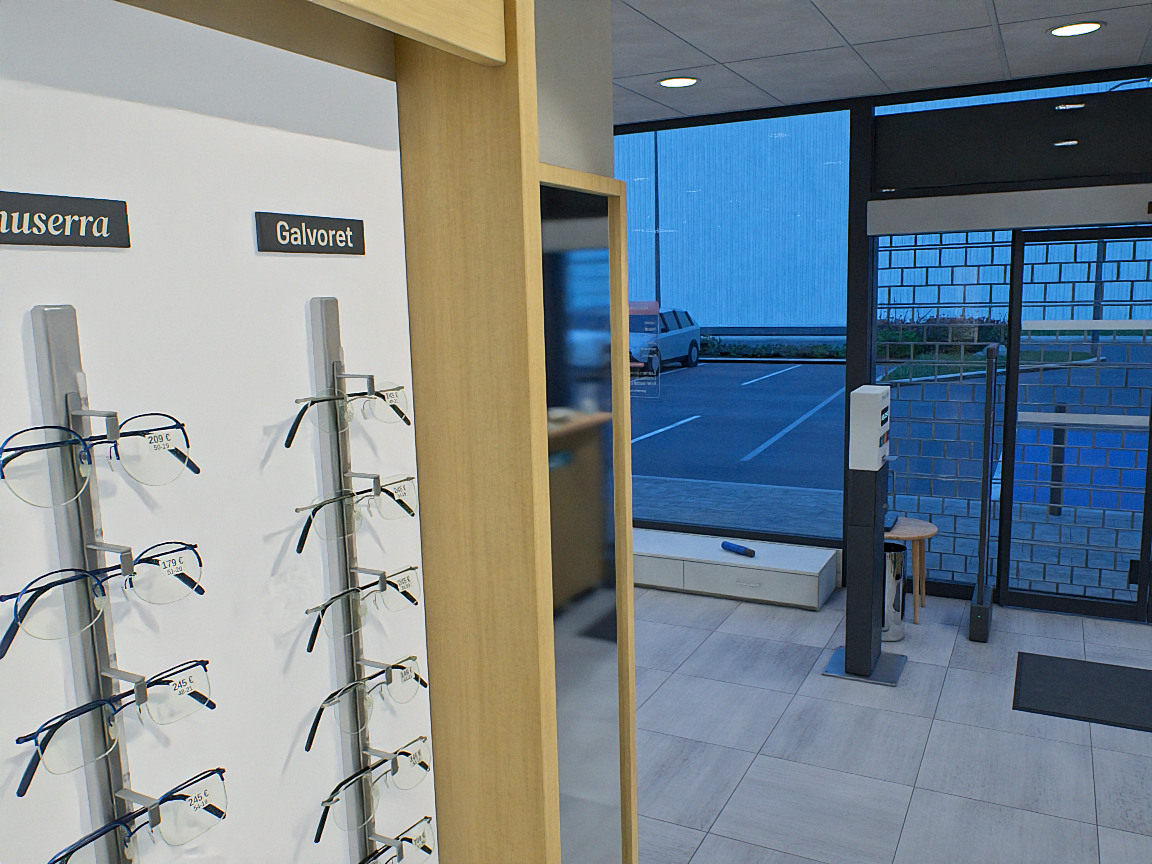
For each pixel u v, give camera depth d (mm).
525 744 869
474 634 878
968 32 3874
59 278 554
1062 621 4950
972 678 4275
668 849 3037
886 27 3770
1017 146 4935
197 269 643
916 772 3469
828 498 7937
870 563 4216
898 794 3324
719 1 3371
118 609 600
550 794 879
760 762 3577
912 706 4011
